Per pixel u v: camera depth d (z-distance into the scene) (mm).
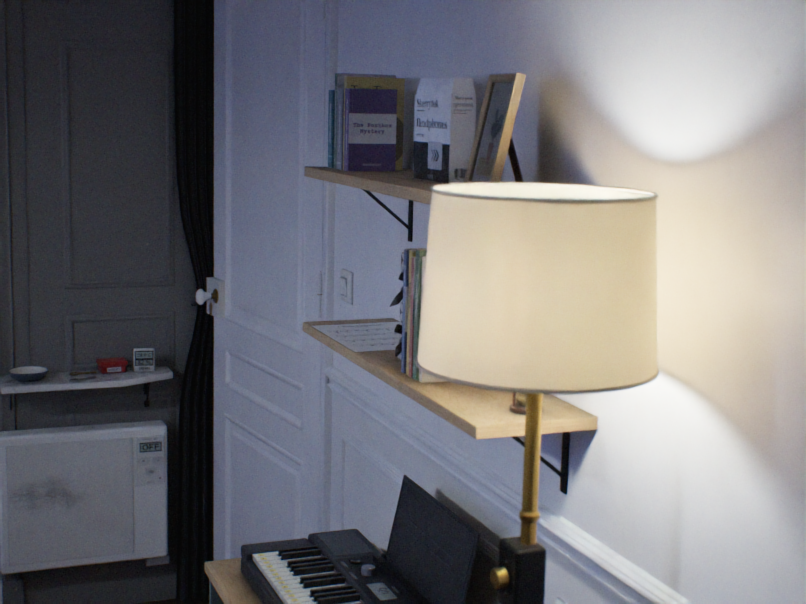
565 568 2135
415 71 2693
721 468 1706
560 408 2059
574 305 1582
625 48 1898
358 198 3069
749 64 1618
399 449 2864
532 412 1757
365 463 3073
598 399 2011
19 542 3991
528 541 1787
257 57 3684
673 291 1800
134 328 4136
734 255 1662
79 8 3913
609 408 1979
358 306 3097
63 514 4030
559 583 2157
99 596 4236
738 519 1674
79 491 4037
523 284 1581
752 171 1620
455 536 2362
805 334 1534
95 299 4074
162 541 4171
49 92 3919
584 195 1853
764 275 1604
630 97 1889
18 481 3960
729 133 1663
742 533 1667
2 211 3909
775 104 1572
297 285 3525
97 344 4099
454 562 2347
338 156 2652
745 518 1660
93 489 4053
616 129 1930
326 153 3220
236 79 3837
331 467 3350
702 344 1737
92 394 4119
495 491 2333
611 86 1940
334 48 3175
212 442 4237
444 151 2277
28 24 3865
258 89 3691
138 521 4129
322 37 3288
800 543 1557
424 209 2672
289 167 3528
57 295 4027
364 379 3074
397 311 2845
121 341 4127
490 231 1592
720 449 1706
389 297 2890
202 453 4237
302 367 3519
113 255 4073
